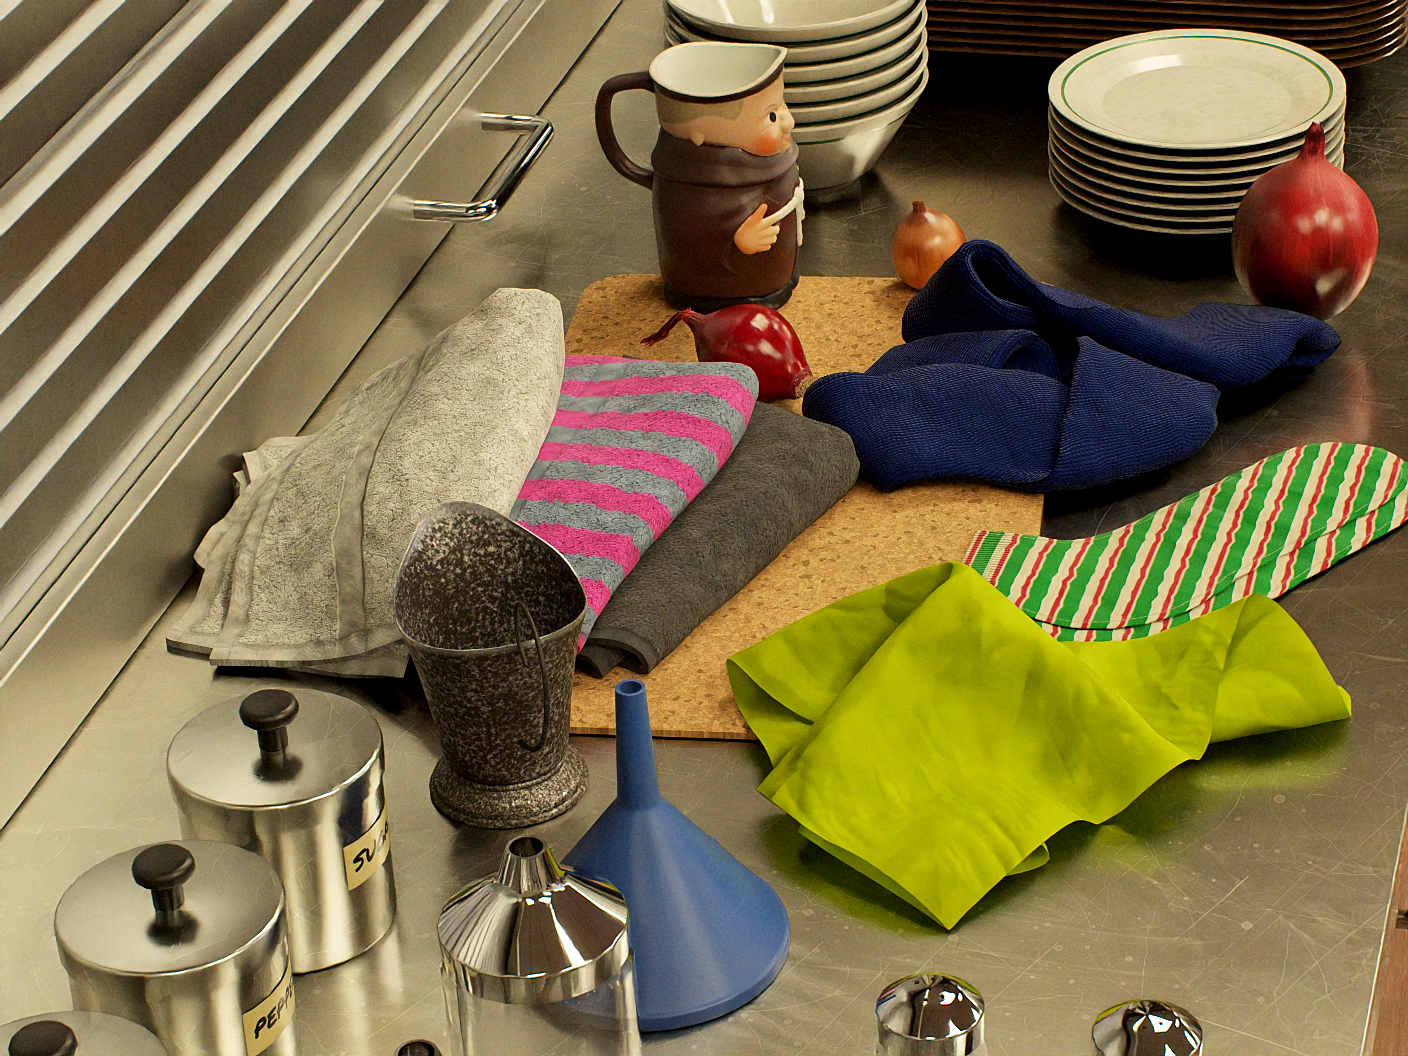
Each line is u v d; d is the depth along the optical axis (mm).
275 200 1856
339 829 1452
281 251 1867
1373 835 1523
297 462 1762
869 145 2063
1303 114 2002
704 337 1855
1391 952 1837
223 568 1732
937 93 2212
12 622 1600
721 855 1465
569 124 2201
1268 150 1969
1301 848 1517
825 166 2063
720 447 1714
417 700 1652
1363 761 1570
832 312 1956
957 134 2158
